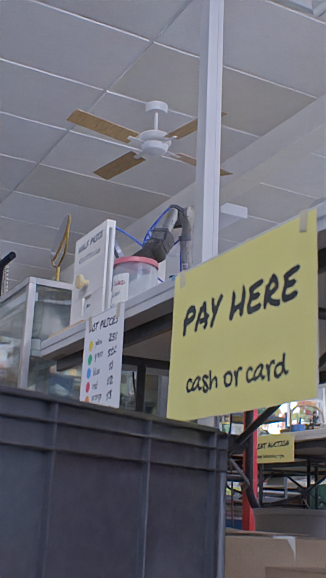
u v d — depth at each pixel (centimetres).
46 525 96.3
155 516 114.1
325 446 399.2
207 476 125.2
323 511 184.4
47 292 258.4
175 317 151.9
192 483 122.0
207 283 143.3
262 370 123.3
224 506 126.5
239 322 131.6
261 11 403.2
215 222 265.8
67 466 101.9
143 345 206.8
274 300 123.9
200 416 136.9
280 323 121.3
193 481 122.2
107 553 105.5
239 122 515.5
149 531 112.6
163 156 569.0
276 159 521.5
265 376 122.3
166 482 117.1
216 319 138.2
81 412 105.3
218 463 128.1
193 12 406.3
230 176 561.4
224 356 133.7
